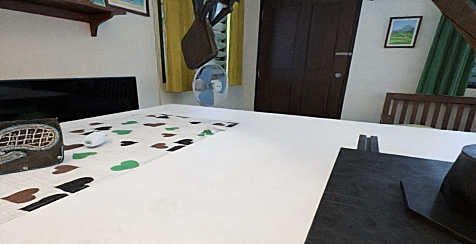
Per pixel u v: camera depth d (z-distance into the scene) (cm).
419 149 64.7
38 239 28.4
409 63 258.1
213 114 103.7
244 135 73.4
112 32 158.9
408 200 29.6
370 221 26.6
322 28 280.7
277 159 55.0
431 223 26.0
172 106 120.7
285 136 73.5
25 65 122.7
